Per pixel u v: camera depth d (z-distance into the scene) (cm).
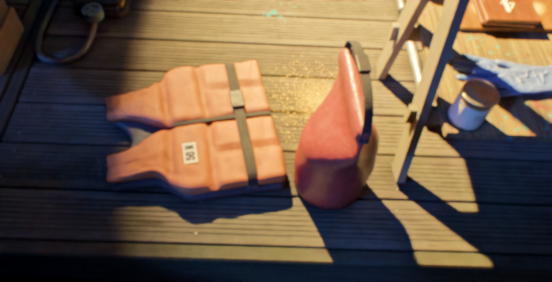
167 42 154.8
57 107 137.3
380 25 164.4
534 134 105.2
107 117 128.7
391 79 150.0
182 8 164.8
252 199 123.0
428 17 126.4
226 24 161.0
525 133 105.2
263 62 151.6
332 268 117.1
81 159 127.5
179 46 154.0
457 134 104.9
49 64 146.8
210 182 116.7
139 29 157.6
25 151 128.1
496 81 111.8
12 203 119.1
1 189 121.2
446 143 136.4
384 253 116.2
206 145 122.7
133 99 130.6
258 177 118.0
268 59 152.5
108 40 154.0
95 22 153.1
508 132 105.1
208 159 120.1
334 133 101.1
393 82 149.1
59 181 123.3
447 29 95.0
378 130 138.0
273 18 163.8
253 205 122.0
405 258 115.7
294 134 135.7
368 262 114.6
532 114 108.5
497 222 122.5
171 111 128.4
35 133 131.7
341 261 114.5
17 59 147.7
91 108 137.7
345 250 116.2
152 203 121.0
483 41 122.0
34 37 153.2
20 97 138.7
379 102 144.1
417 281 124.9
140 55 150.8
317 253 115.3
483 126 105.8
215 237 116.5
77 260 114.7
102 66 147.3
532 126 106.4
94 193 121.8
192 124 128.7
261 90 134.1
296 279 124.8
